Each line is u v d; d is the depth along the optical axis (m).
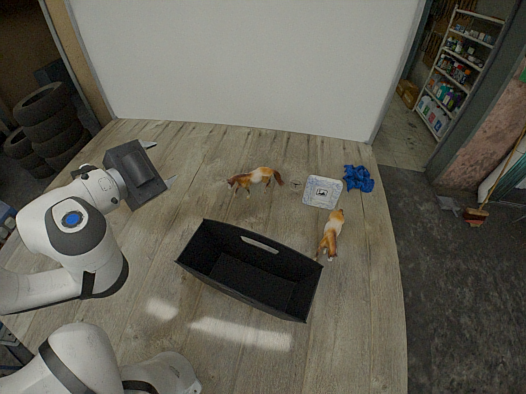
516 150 1.154
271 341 0.474
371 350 0.432
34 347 0.376
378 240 0.667
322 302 0.541
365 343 0.448
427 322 1.013
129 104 1.170
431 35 2.505
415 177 1.931
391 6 0.555
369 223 0.716
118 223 0.724
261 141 1.048
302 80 0.878
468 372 0.715
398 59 0.692
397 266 0.595
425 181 1.889
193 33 0.796
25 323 0.419
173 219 0.743
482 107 1.156
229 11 0.705
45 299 0.218
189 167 0.929
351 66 0.775
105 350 0.206
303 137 1.070
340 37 0.698
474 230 1.444
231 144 1.035
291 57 0.809
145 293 0.555
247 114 1.080
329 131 1.049
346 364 0.416
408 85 3.121
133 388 0.226
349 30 0.669
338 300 0.541
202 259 0.556
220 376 0.410
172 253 0.652
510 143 1.205
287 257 0.474
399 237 1.482
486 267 1.186
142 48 0.877
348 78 0.818
